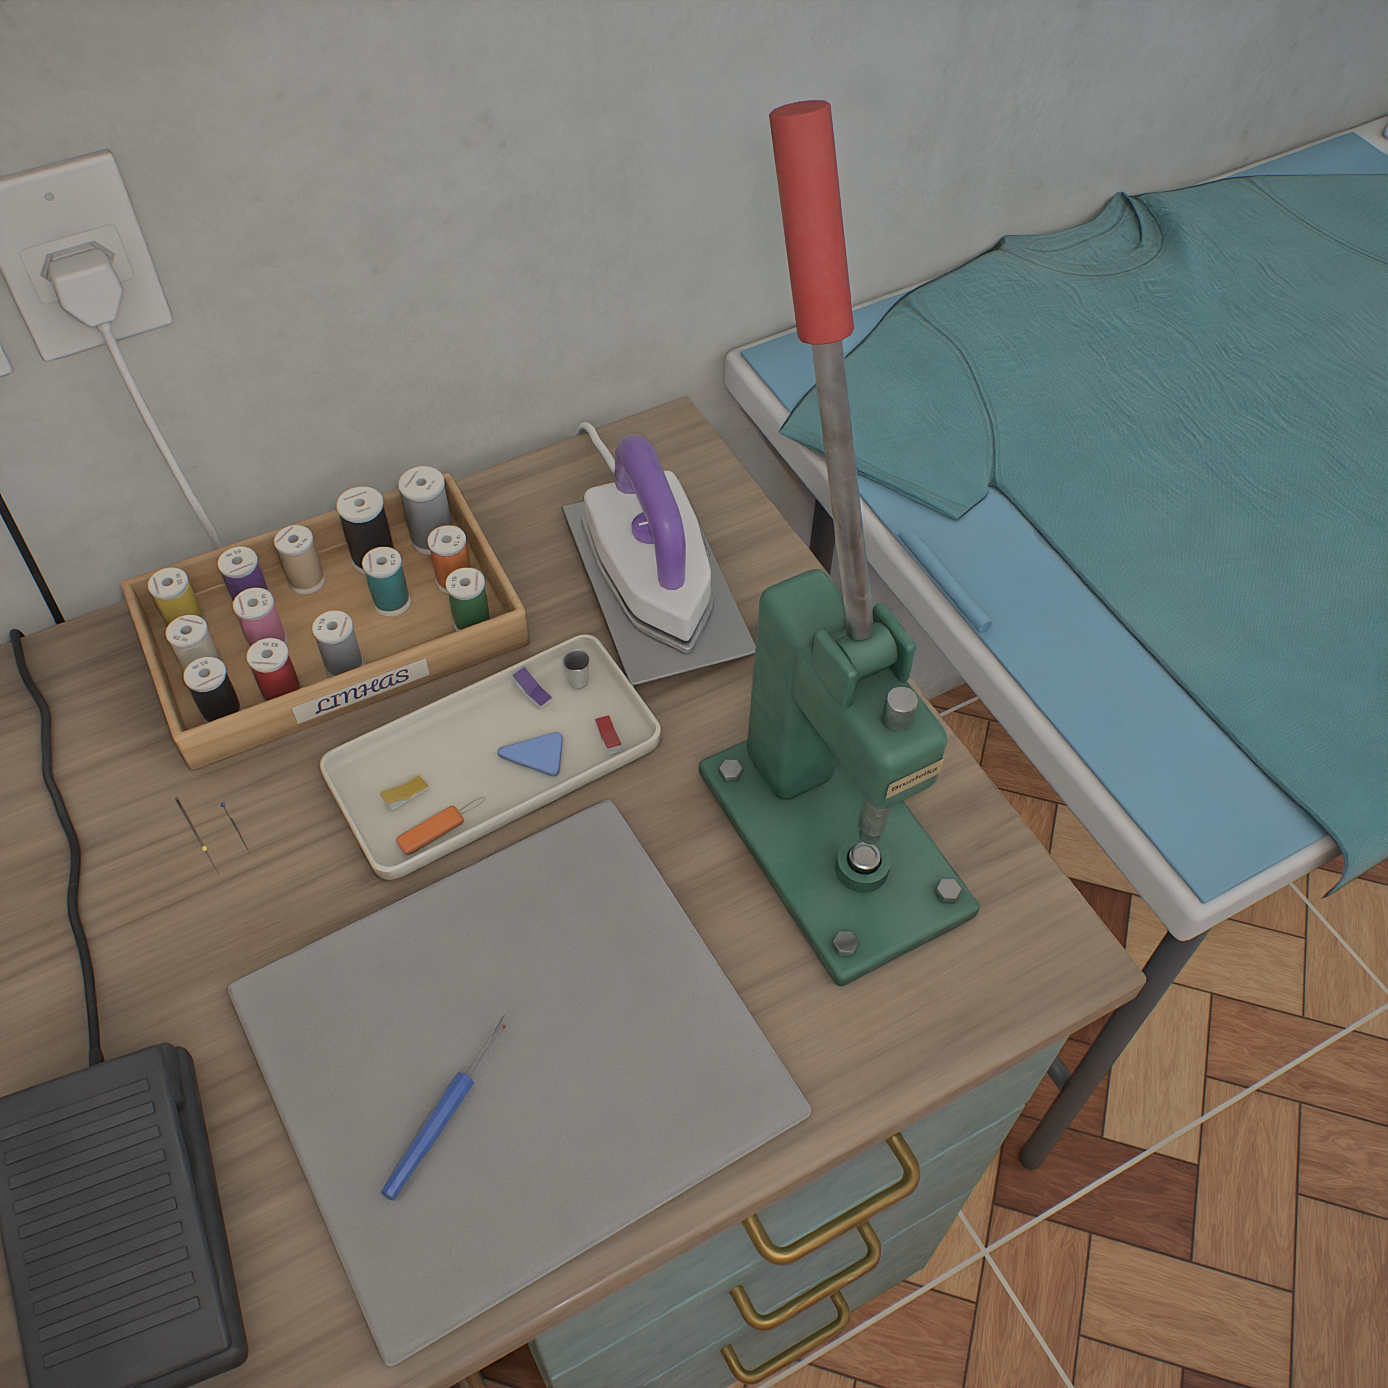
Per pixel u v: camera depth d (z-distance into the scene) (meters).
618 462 0.929
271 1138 0.738
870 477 1.037
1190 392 1.093
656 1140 0.729
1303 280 1.176
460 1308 0.680
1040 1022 0.781
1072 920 0.819
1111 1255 1.424
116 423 0.910
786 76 0.969
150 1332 0.649
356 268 0.912
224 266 0.864
